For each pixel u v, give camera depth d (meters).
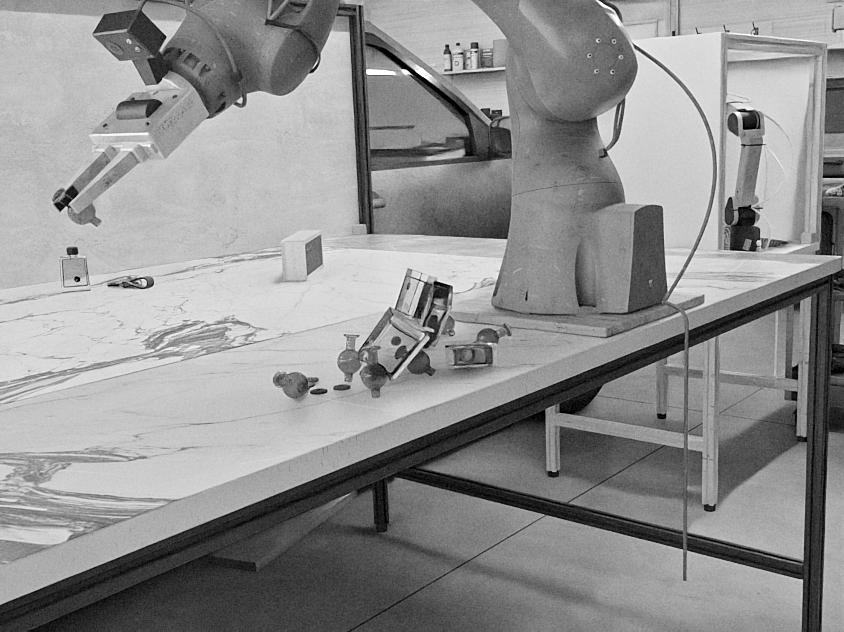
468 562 2.764
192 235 2.418
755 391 4.334
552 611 2.472
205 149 2.424
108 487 0.874
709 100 2.817
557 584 2.613
